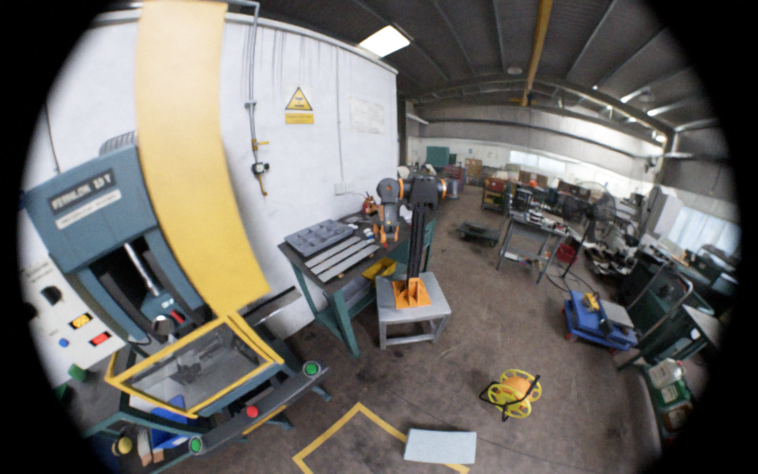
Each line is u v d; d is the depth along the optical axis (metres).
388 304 0.989
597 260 1.488
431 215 1.316
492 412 0.545
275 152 0.755
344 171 1.187
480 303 1.436
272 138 0.709
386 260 1.792
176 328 0.201
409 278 0.960
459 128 7.012
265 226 0.848
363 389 0.824
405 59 3.467
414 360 1.014
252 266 0.229
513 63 2.037
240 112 0.514
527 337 0.971
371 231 1.073
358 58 0.840
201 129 0.111
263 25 0.304
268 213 0.842
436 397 0.736
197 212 0.142
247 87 0.473
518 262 1.691
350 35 2.199
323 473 0.287
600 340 0.500
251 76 0.429
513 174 6.158
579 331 0.680
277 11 0.956
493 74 3.423
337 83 0.827
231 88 0.416
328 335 1.220
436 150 6.000
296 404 0.669
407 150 7.328
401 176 3.396
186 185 0.120
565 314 1.009
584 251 1.880
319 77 0.730
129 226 0.096
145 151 0.061
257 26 0.292
